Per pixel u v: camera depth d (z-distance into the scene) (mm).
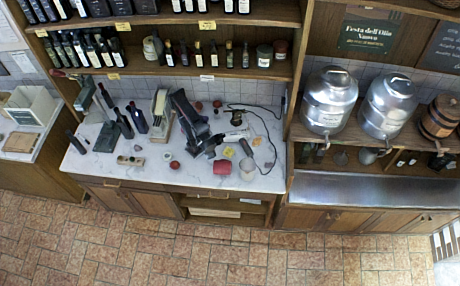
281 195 1783
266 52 1333
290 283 2073
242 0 1080
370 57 1457
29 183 2139
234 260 2195
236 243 2274
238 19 1127
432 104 1387
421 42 1310
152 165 1673
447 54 1315
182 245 2274
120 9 1154
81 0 1126
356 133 1563
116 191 1889
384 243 2199
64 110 2063
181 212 2137
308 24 1045
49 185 2089
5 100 1762
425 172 1794
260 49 1347
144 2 1120
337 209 1714
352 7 1225
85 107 1452
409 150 1661
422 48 1339
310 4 971
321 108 1401
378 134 1505
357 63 1507
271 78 1386
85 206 2478
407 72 1496
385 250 2165
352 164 1858
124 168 1666
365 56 1457
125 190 1848
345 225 2010
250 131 1790
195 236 2316
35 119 1792
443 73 1447
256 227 2346
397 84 1326
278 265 2158
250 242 2277
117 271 2147
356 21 1284
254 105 1909
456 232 1827
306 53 1504
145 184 1714
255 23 1132
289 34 1415
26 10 1151
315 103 1407
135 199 1973
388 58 1440
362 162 1830
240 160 1675
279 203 1865
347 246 2211
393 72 1515
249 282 2092
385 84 1349
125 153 1726
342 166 1853
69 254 2220
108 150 1726
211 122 1839
